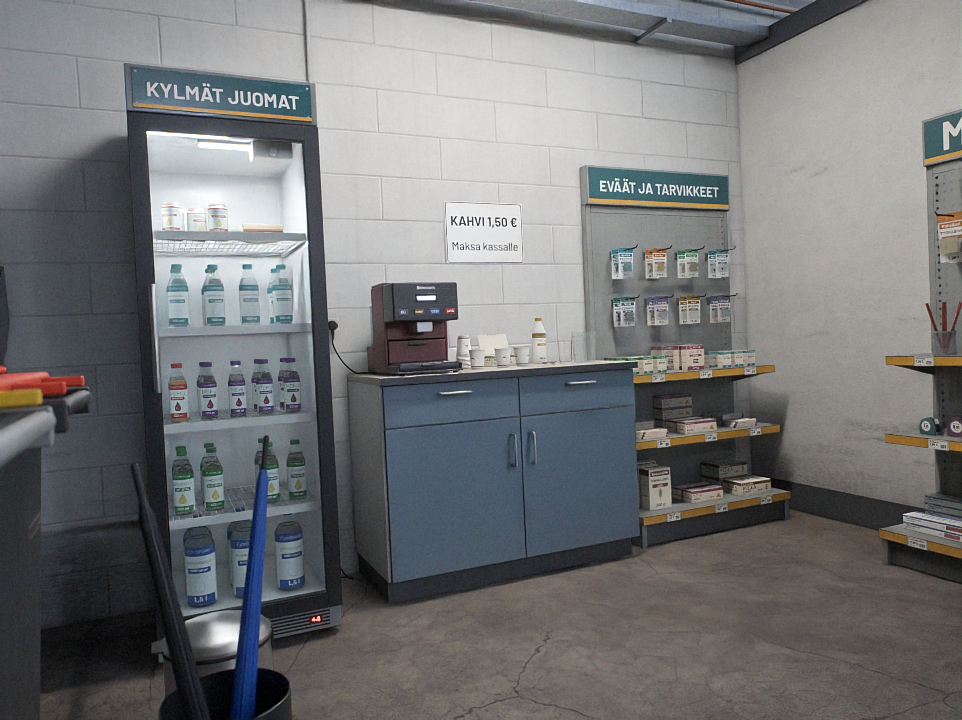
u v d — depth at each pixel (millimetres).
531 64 3572
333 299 3162
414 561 2778
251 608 1205
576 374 3083
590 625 2510
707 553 3252
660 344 3858
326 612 2518
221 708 1224
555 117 3632
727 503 3558
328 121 3149
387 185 3263
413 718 1944
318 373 2469
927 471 3232
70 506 2742
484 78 3464
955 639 2271
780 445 3992
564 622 2546
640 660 2225
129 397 2825
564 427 3059
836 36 3537
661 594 2773
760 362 4093
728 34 3838
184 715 1042
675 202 3870
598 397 3131
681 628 2449
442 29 3372
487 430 2907
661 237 3908
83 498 2760
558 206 3641
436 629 2536
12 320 2661
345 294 3185
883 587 2740
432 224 3356
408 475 2766
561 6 3422
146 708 2066
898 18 3244
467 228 3426
